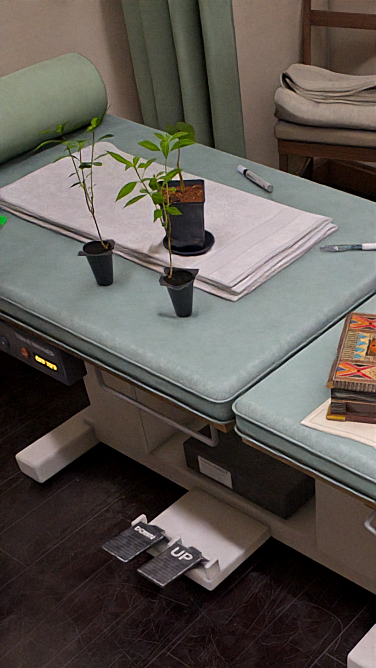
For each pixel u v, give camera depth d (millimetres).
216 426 1378
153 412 1491
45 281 1515
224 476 1991
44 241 1613
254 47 2732
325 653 1844
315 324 1436
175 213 1303
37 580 1984
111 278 1497
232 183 1780
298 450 1259
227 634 1879
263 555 2038
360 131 2623
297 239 1572
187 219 1481
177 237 1509
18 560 2027
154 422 2069
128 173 1767
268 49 2788
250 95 2820
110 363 1434
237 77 2231
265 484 1915
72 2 2146
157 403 2043
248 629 1888
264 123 2941
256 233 1594
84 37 2220
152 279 1520
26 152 1884
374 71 2977
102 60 2297
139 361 1377
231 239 1579
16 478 2221
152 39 2200
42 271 1539
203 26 2091
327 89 2622
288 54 2876
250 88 2805
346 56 3005
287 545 2060
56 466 2174
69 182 1738
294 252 1564
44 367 1610
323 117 2590
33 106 1804
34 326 1515
